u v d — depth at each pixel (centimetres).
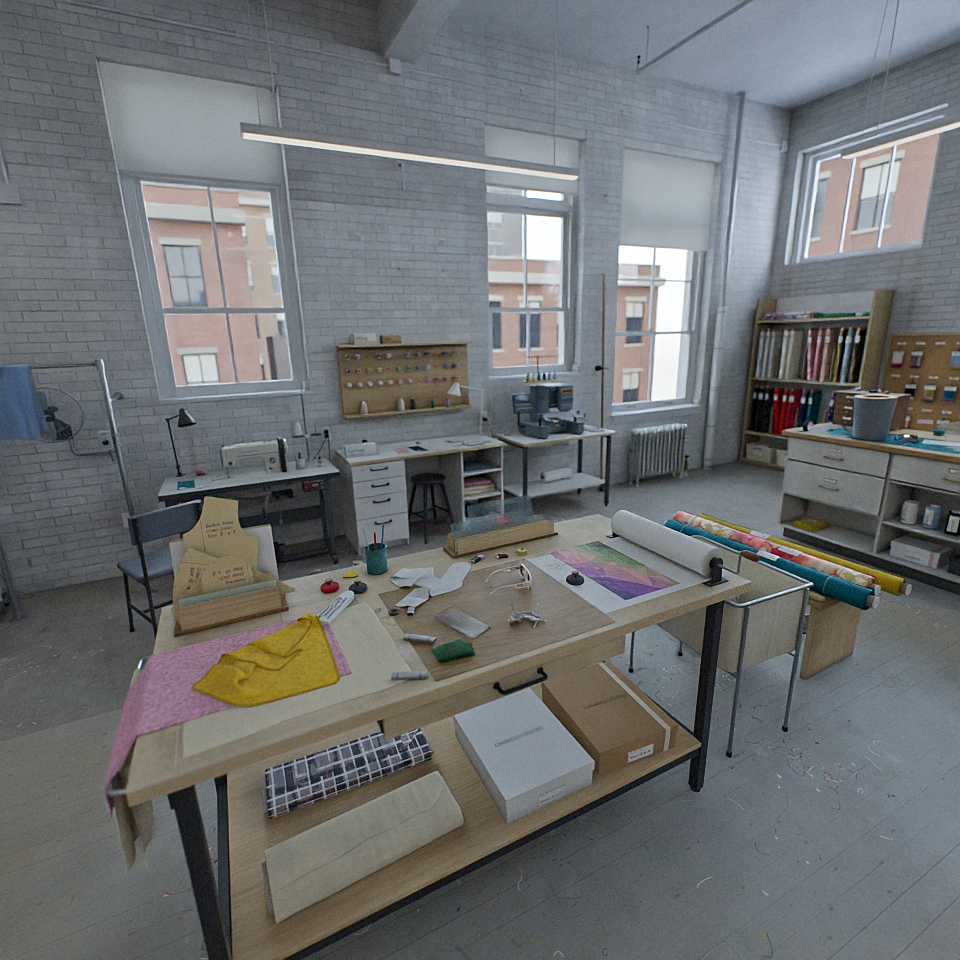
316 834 152.6
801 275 612.8
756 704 244.0
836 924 153.3
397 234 433.4
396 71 401.2
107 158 340.6
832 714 236.4
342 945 151.5
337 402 442.9
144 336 371.5
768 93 554.3
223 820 167.7
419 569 189.3
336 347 428.2
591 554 198.4
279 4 362.7
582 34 435.3
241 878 147.5
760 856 173.7
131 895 166.9
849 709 239.2
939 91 479.3
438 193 440.8
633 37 441.8
